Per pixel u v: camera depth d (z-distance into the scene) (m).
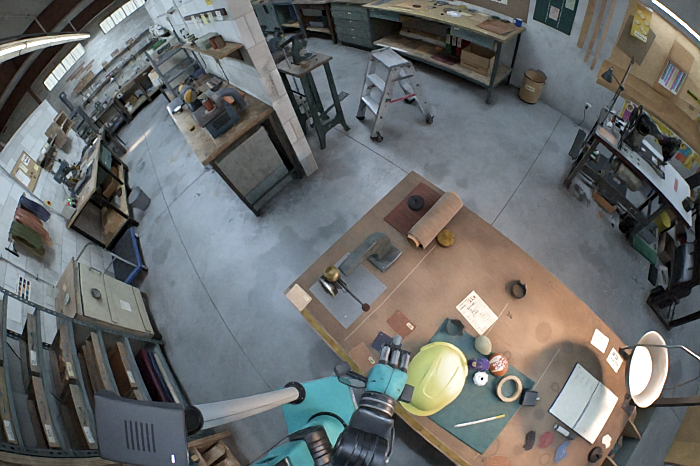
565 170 2.059
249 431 1.492
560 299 0.848
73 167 1.931
